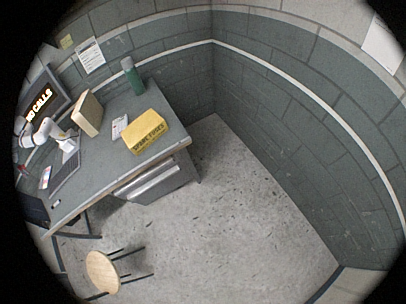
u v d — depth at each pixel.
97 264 0.406
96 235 0.801
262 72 0.695
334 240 0.717
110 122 0.626
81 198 0.400
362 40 0.173
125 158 0.511
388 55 0.114
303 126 0.654
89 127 0.520
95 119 0.569
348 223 0.553
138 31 0.523
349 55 0.255
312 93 0.499
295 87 0.568
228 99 1.207
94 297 0.194
